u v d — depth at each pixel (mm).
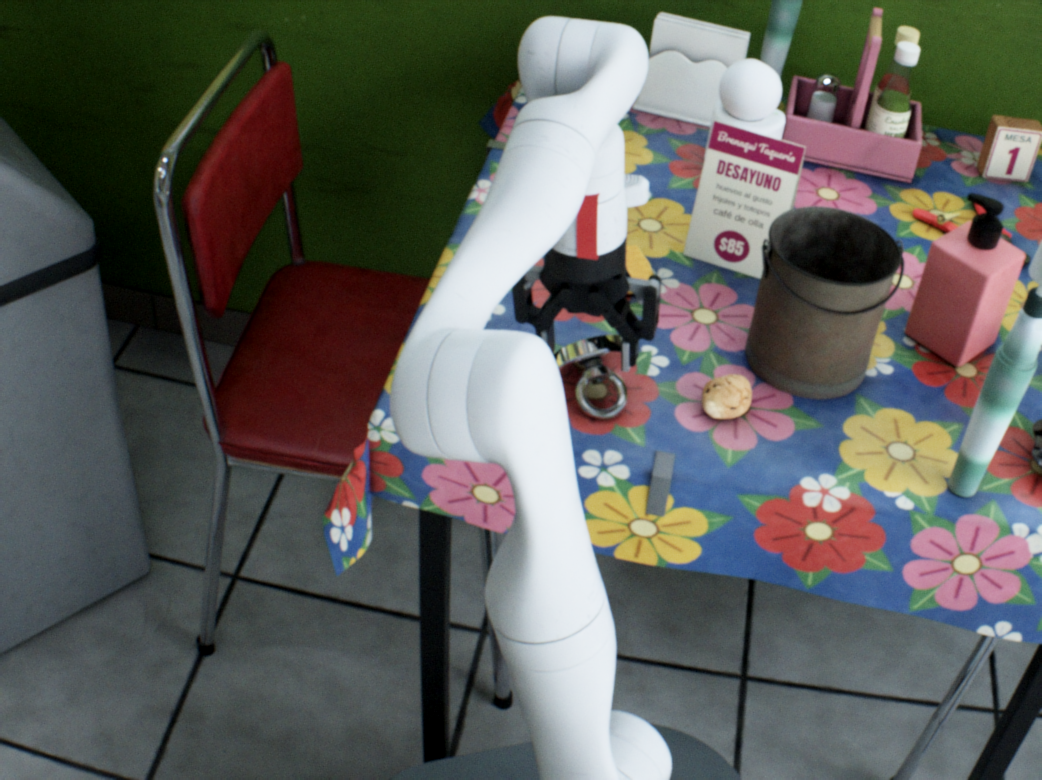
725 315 1420
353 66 1957
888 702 1942
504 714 1781
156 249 2166
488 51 1940
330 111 2003
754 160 1440
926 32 1904
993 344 1475
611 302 1193
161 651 1712
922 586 1272
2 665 1606
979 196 1374
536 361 858
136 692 1644
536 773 1393
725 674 1927
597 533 1239
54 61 1956
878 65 1937
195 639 1747
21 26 1919
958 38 1907
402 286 1808
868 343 1329
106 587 1737
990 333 1444
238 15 1909
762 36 1916
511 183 952
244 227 1509
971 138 1878
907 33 1693
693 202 1591
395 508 2055
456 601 1930
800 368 1313
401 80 1970
